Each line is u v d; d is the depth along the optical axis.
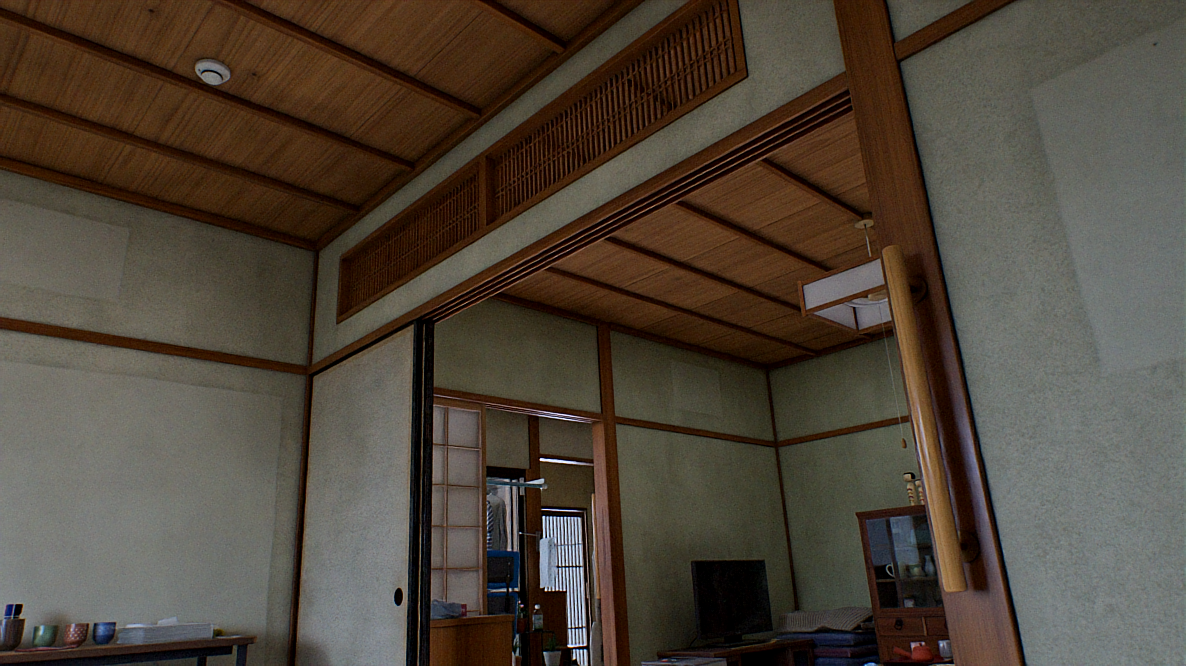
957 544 1.339
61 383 3.016
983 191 1.501
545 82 2.686
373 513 3.030
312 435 3.580
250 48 2.542
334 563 3.194
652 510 5.124
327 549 3.263
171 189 3.356
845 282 3.666
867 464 5.731
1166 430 1.221
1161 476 1.215
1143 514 1.223
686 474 5.460
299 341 3.736
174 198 3.429
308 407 3.663
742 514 5.783
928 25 1.636
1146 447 1.236
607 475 4.900
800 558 5.994
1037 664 1.293
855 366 5.943
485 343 4.523
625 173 2.288
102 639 2.777
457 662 2.861
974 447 1.413
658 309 5.098
